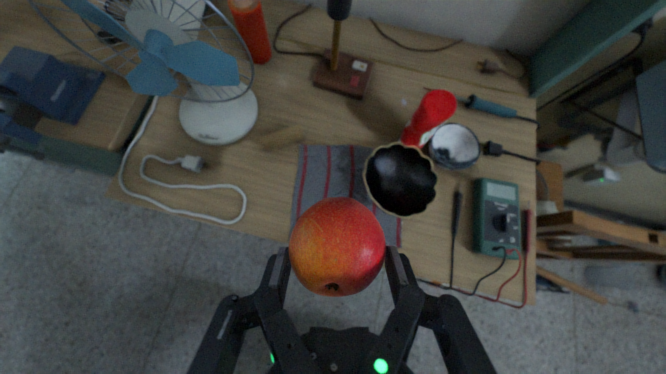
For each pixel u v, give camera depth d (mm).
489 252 461
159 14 310
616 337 1271
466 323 129
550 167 1023
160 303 1214
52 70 475
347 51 610
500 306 1286
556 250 840
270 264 176
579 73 657
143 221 1318
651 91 529
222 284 1251
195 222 1330
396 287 158
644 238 544
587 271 1358
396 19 626
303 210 494
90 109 534
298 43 611
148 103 590
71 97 518
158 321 1192
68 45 576
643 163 939
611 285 1343
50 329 1162
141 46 311
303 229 172
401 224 496
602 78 648
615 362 1239
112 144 519
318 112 559
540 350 1237
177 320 1197
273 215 490
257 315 146
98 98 542
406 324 125
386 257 189
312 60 598
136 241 1289
